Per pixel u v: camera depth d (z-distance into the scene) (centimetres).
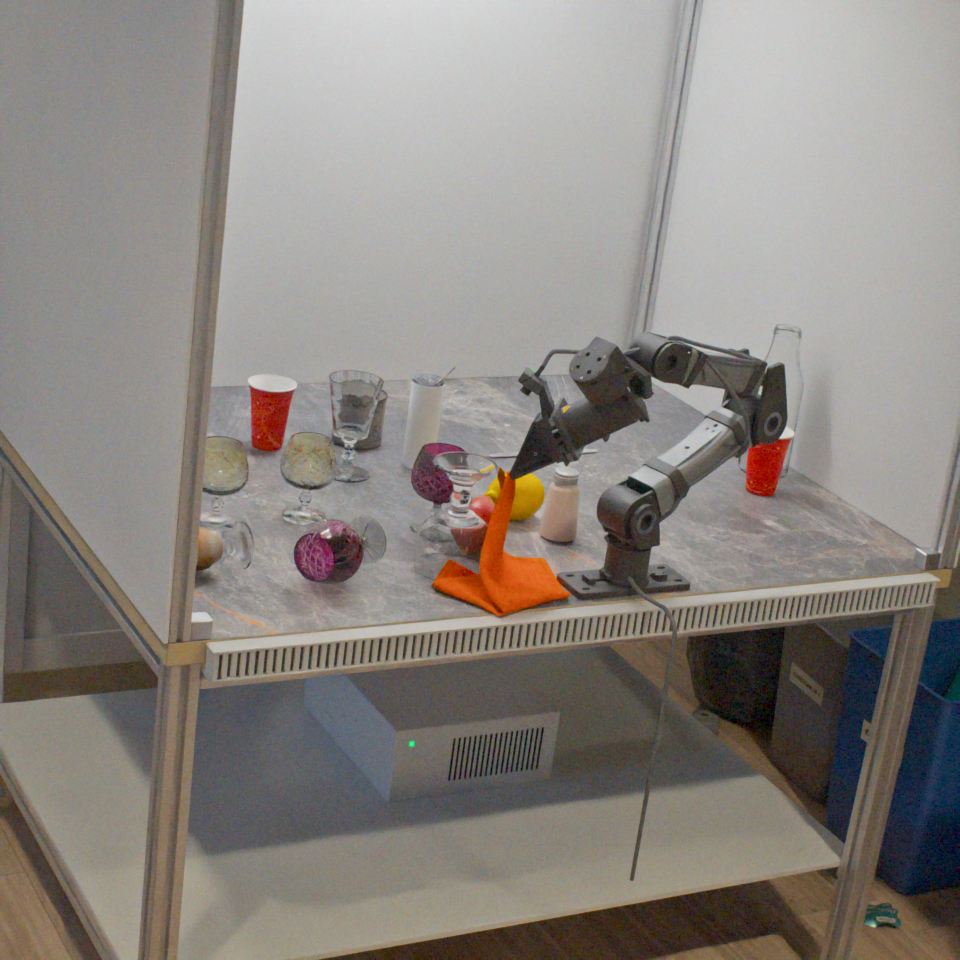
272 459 325.4
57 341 291.8
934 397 319.4
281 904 304.9
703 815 347.1
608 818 342.1
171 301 247.9
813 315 345.7
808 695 404.8
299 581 281.2
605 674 395.5
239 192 344.9
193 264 240.5
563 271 380.5
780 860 335.8
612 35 367.0
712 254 371.3
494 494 309.4
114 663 391.5
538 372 281.5
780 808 352.8
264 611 270.4
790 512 332.2
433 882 316.2
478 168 364.3
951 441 316.4
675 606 290.2
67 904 338.9
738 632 426.3
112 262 267.5
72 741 343.9
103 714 354.4
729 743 426.1
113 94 263.7
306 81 343.2
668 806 348.6
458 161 362.0
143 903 275.7
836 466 342.3
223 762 343.8
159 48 247.2
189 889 305.6
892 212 326.0
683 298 380.4
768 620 299.8
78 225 280.0
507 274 375.2
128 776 335.2
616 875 325.0
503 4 354.8
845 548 319.7
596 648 406.5
